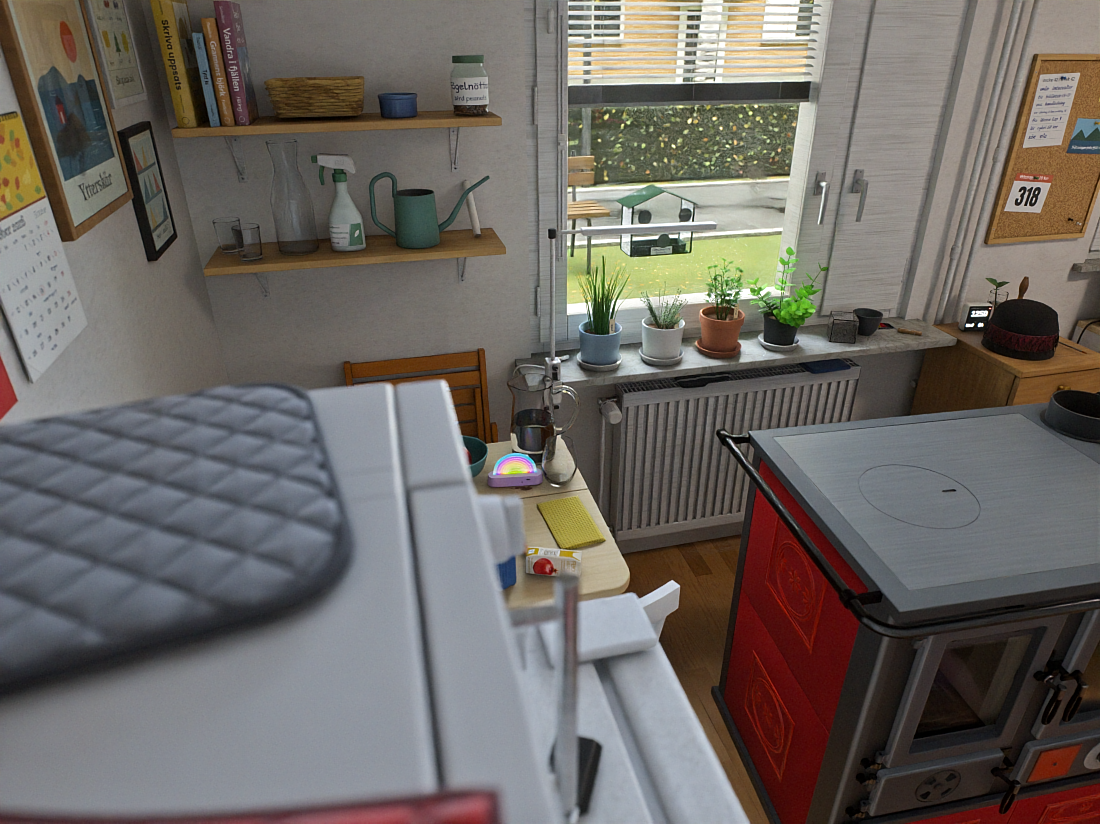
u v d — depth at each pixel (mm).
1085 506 1362
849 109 2064
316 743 204
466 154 1841
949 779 1409
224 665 229
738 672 1849
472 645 239
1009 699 1338
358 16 1646
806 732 1499
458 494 317
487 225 1937
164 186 1498
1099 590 1184
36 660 218
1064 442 1576
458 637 242
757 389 2270
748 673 1784
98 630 228
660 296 2047
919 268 2338
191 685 222
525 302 2063
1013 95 2086
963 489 1417
